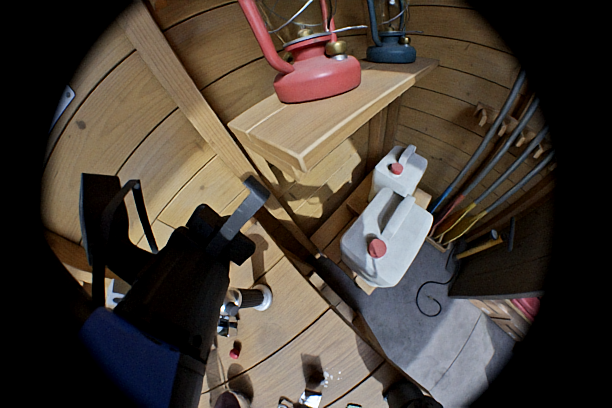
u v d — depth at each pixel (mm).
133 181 56
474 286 443
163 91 155
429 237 877
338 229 713
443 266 755
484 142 304
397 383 109
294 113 148
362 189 792
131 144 158
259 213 511
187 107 164
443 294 657
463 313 514
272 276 292
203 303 55
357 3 217
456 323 504
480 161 453
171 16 79
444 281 699
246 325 242
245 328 239
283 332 221
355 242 364
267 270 305
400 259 301
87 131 82
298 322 226
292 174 150
